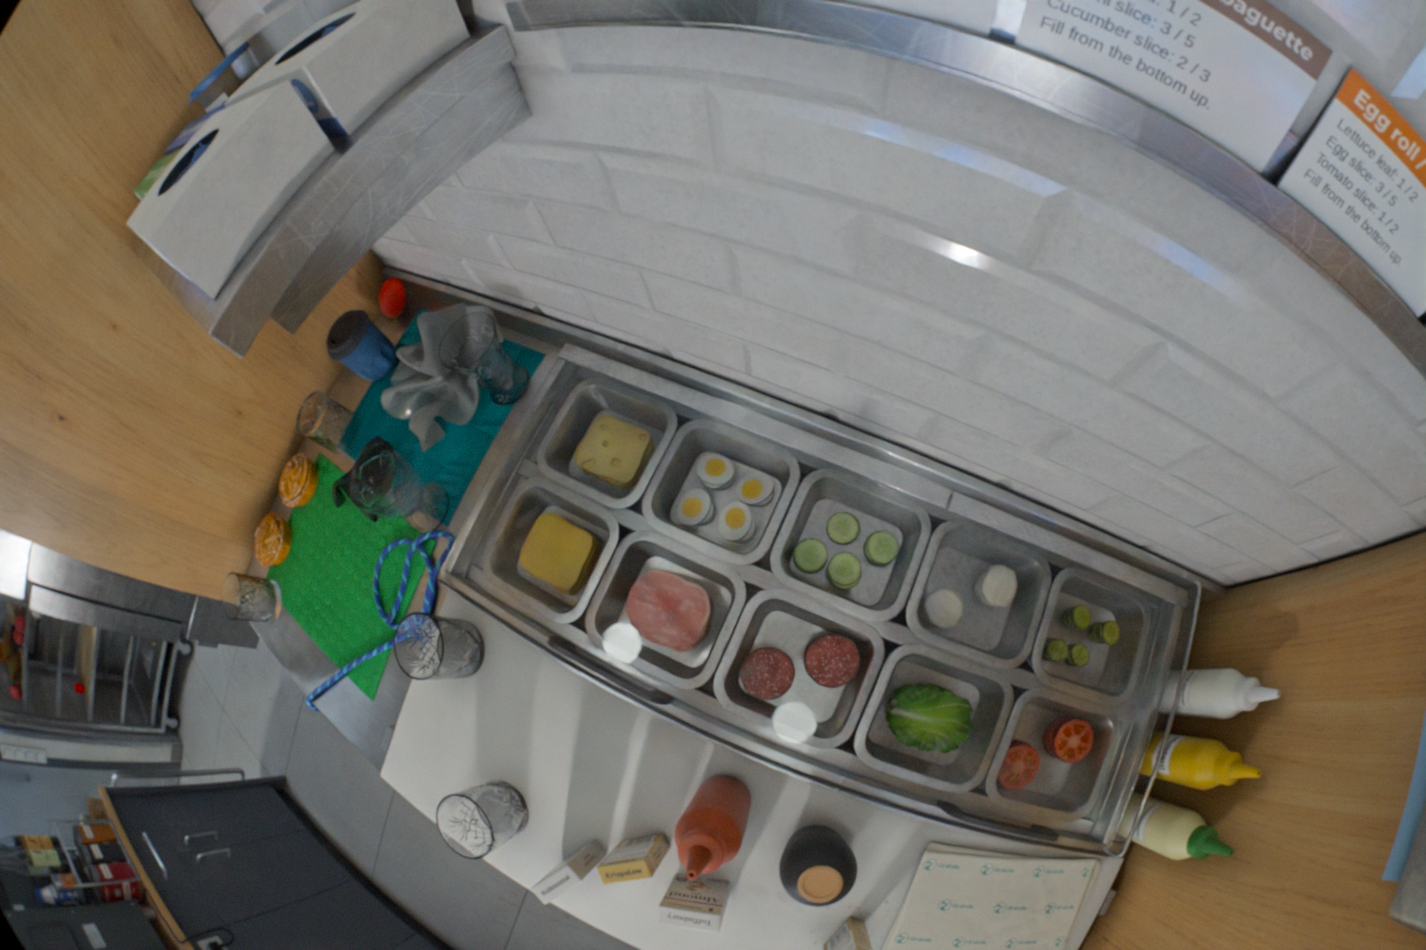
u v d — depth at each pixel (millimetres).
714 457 688
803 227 340
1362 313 158
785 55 214
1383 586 264
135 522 324
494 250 535
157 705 1068
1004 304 325
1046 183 228
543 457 651
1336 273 143
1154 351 294
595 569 602
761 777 504
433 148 241
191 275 125
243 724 1186
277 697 1256
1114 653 607
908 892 450
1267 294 200
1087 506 529
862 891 454
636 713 526
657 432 729
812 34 182
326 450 653
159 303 301
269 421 577
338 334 586
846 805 492
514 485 652
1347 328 173
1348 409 213
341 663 536
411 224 539
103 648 803
